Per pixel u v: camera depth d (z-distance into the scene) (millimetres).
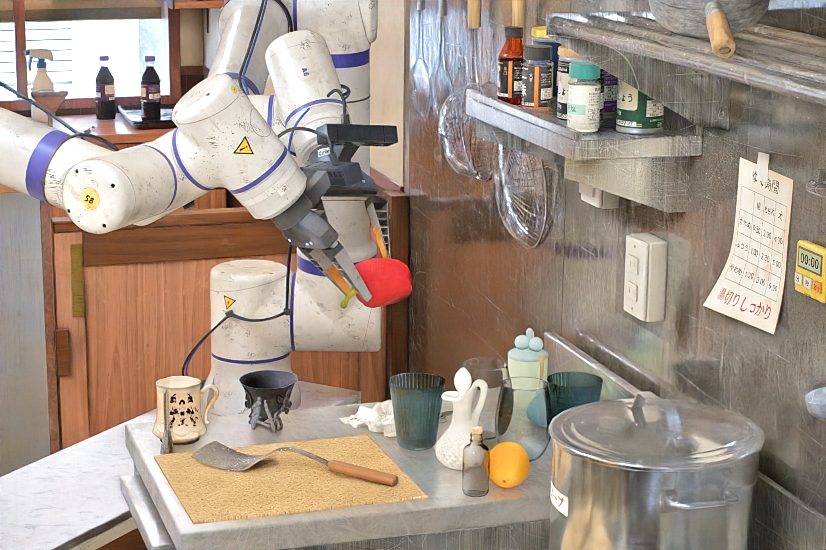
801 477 2360
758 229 2427
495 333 3461
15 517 3002
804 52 2095
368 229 3499
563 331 3127
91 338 3811
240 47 3045
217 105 2408
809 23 2266
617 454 2249
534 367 2968
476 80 3413
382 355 4016
